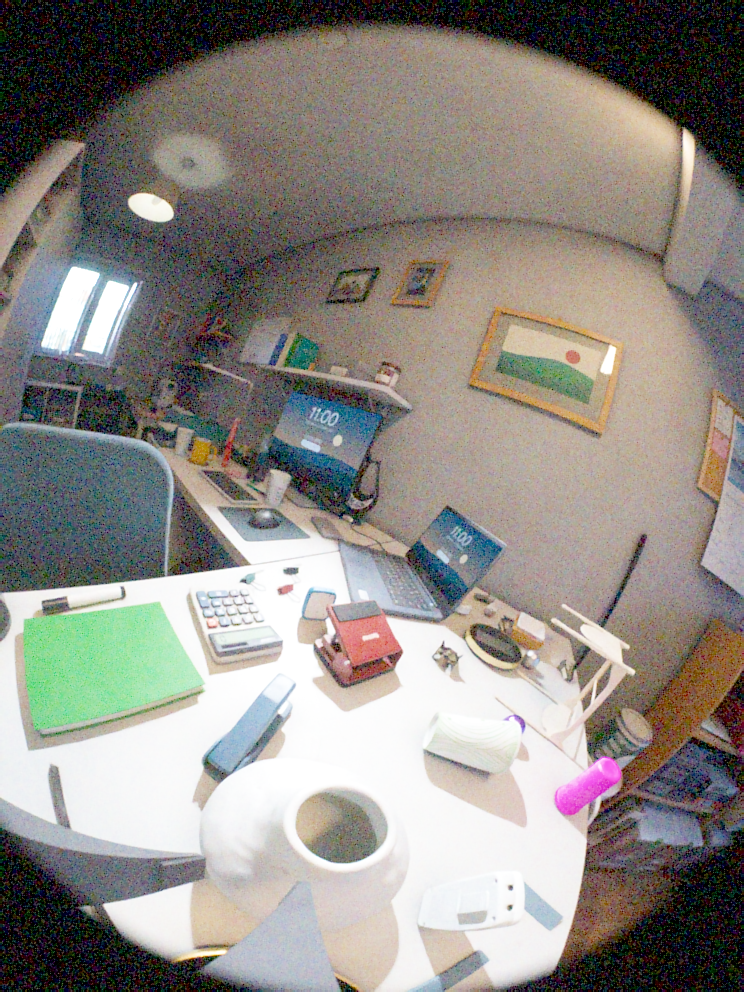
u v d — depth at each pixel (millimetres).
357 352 1229
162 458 378
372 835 134
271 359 1322
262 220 1215
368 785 153
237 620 356
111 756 108
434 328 1021
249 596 419
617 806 313
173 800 109
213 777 149
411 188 769
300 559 649
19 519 195
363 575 666
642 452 634
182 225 1163
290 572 568
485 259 868
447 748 248
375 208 996
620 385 657
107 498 319
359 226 1206
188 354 2455
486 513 938
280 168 677
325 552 742
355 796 111
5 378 475
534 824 158
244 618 367
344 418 980
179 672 230
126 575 384
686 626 508
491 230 826
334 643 378
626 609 657
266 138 422
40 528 231
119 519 346
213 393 2029
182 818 97
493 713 364
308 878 53
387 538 1073
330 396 1312
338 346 1293
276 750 213
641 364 597
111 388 1761
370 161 614
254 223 1252
